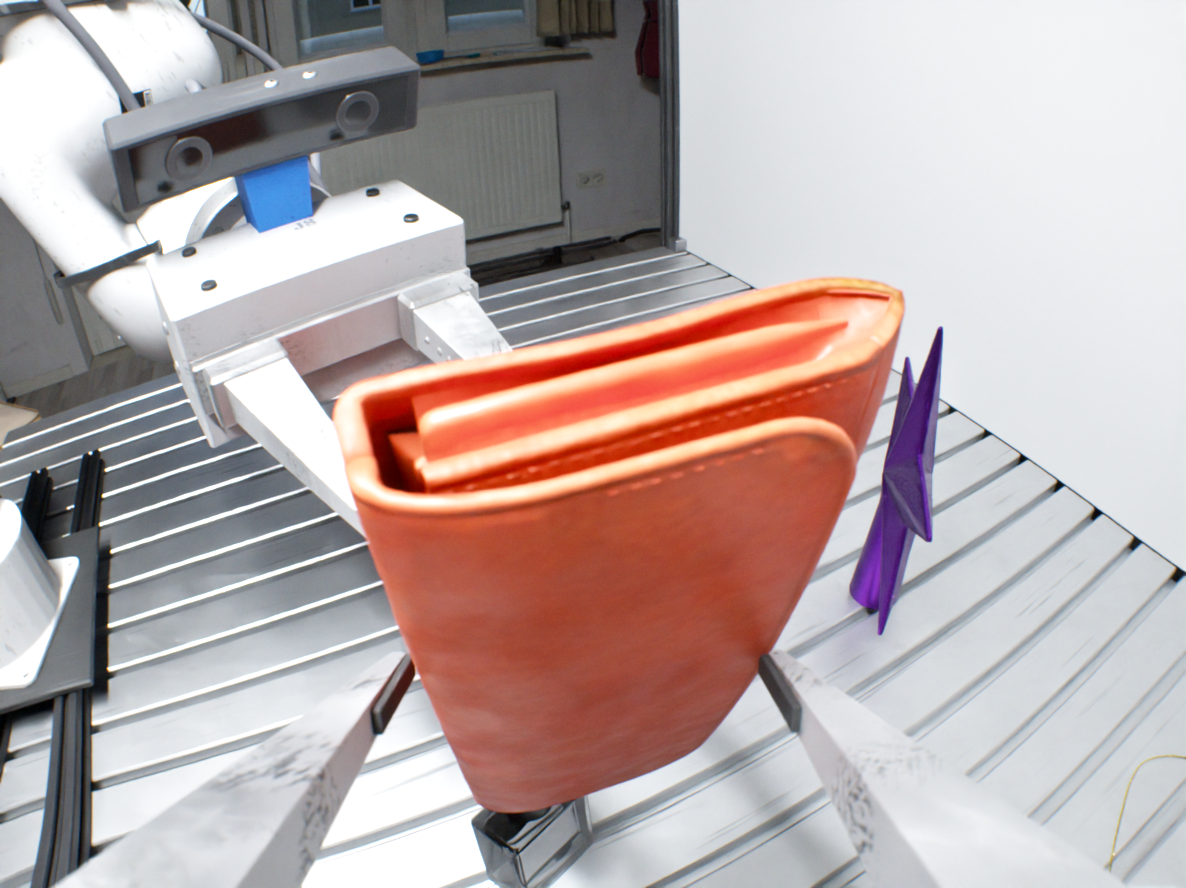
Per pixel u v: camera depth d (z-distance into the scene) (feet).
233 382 0.731
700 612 0.442
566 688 0.469
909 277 2.189
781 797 1.174
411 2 8.609
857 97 2.109
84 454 2.043
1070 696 1.253
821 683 0.470
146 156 0.693
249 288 0.752
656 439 0.342
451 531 0.308
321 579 1.679
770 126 2.541
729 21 2.508
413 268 0.878
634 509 0.333
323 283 0.808
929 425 1.262
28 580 1.324
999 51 1.566
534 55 8.909
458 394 0.357
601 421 0.329
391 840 1.133
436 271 0.903
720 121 2.794
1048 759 1.141
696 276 3.078
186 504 1.927
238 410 0.734
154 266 0.798
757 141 2.638
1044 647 1.370
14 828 1.074
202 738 1.287
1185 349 1.365
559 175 10.425
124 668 1.436
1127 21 1.255
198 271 0.783
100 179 0.896
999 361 1.950
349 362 0.891
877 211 2.220
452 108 8.911
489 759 0.579
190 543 1.788
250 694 1.391
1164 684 1.270
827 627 1.502
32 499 1.868
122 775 1.202
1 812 1.103
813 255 2.578
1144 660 1.288
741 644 0.508
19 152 0.793
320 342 0.829
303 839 0.309
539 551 0.332
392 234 0.849
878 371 0.382
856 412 0.396
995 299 1.896
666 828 1.144
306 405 0.711
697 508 0.351
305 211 0.885
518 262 9.518
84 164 0.854
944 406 2.186
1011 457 1.947
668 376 0.371
